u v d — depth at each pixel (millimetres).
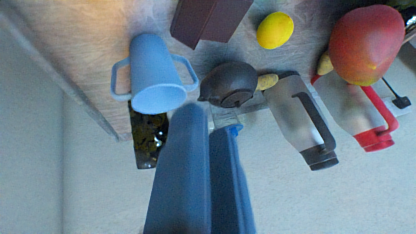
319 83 566
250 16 296
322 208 600
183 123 84
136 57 250
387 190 648
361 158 690
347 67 329
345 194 627
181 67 359
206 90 339
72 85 302
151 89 293
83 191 552
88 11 220
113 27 246
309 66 511
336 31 331
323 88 557
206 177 68
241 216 73
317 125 400
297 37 380
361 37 297
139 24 253
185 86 264
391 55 298
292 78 491
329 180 642
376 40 291
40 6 201
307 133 443
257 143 673
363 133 493
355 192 633
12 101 431
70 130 625
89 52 270
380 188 648
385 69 311
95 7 218
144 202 556
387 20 286
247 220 73
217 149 99
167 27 270
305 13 325
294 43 396
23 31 205
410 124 779
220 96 348
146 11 240
